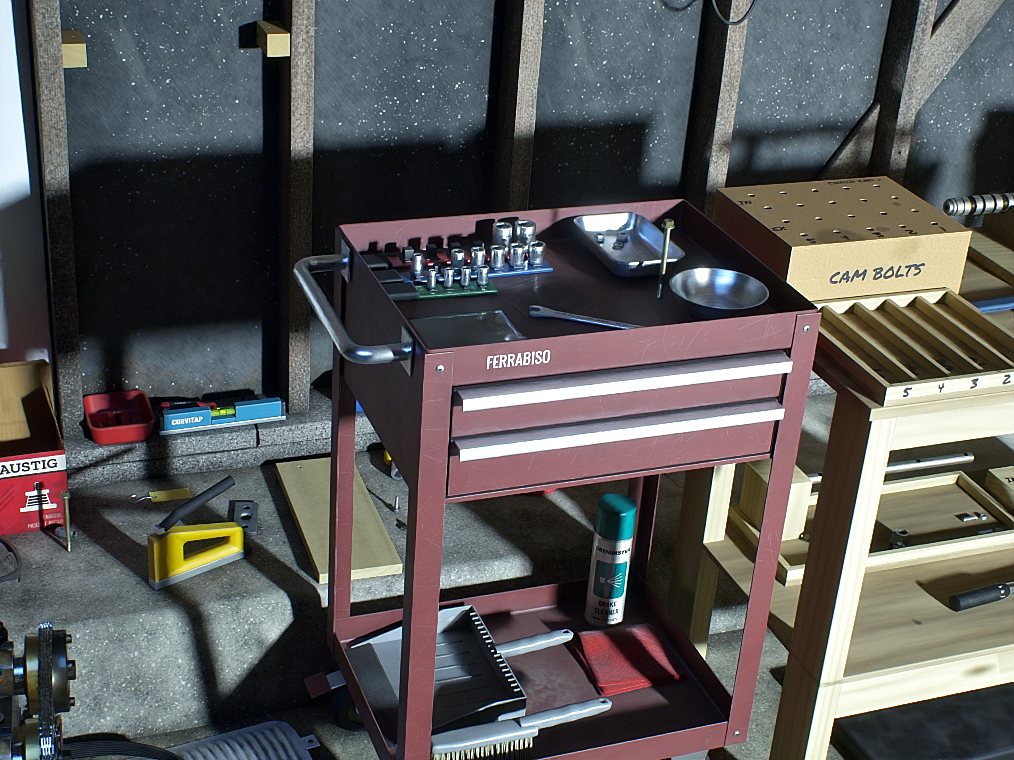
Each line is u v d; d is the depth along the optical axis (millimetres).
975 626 2437
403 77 2816
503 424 1986
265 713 2603
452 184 2948
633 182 3084
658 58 2976
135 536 2696
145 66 2645
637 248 2320
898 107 3122
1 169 2601
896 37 3104
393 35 2774
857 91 3169
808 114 3152
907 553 2559
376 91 2810
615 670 2529
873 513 2169
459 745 2273
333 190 2867
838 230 2292
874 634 2401
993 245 2542
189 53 2662
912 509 2708
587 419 2028
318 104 2783
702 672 2513
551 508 2863
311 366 3020
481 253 2207
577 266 2275
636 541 2685
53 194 2598
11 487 2637
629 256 2291
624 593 2626
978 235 2577
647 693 2496
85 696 2489
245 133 2761
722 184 3051
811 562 2276
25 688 1550
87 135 2664
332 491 2408
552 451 2032
